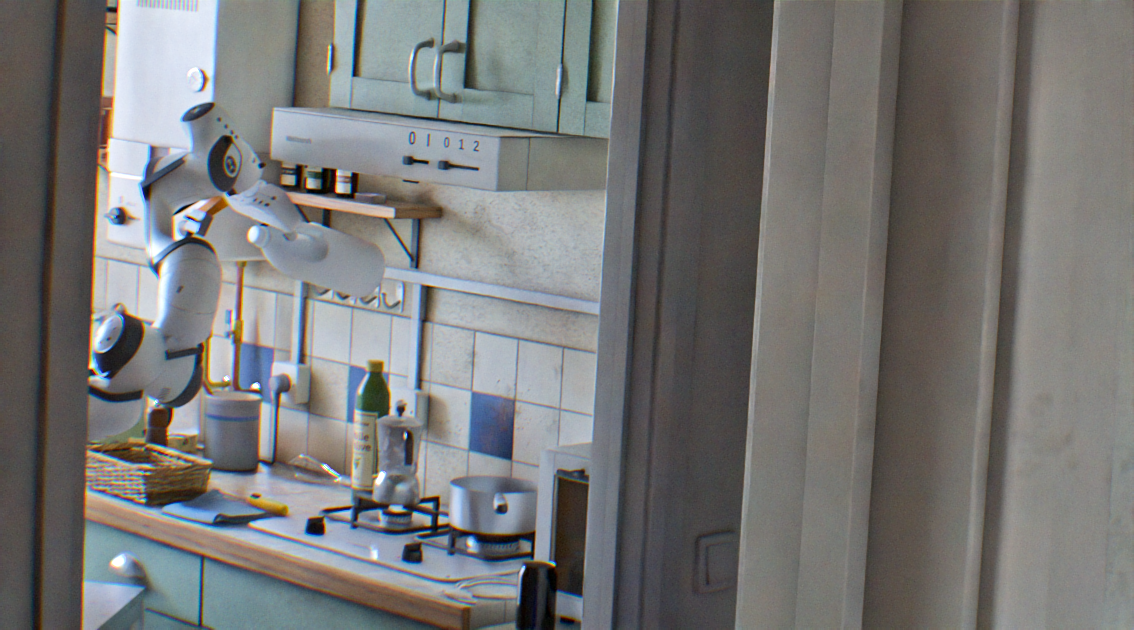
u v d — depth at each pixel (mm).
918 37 967
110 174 5642
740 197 3824
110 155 5641
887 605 965
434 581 4604
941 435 954
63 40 2875
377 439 5206
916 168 965
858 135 966
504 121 4790
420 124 4748
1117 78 976
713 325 3791
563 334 5120
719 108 3778
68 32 2879
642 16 3707
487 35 4835
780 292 1001
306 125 4905
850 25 970
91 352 5559
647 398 3691
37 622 2879
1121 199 983
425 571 4637
